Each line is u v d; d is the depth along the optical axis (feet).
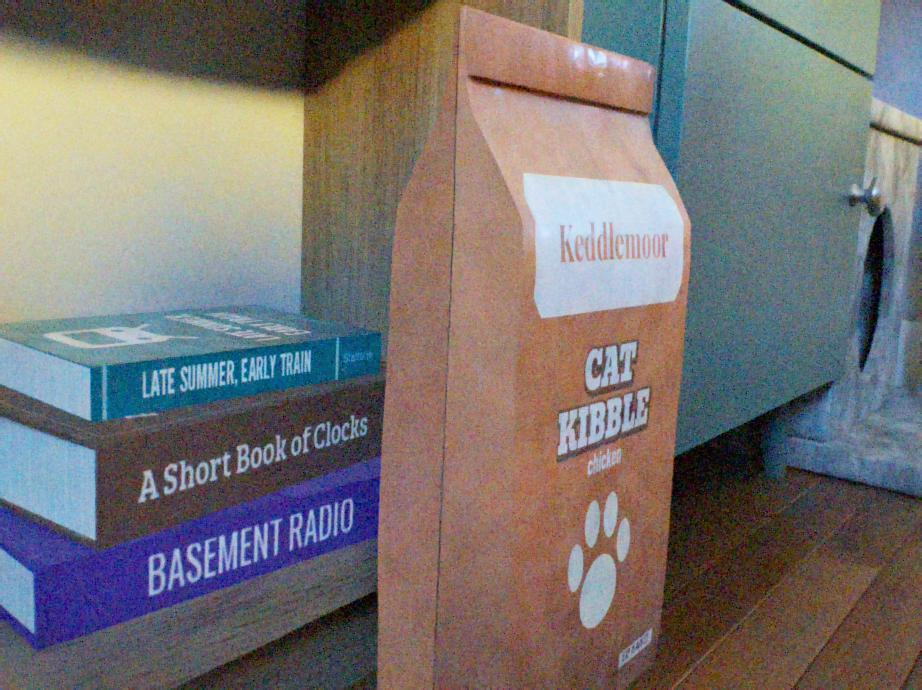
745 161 2.320
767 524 2.935
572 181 1.587
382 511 1.639
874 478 3.393
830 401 3.486
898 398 4.453
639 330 1.744
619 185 1.715
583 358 1.593
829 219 2.996
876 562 2.687
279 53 2.490
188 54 2.259
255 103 2.441
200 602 1.482
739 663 2.046
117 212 2.150
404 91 2.354
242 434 1.579
